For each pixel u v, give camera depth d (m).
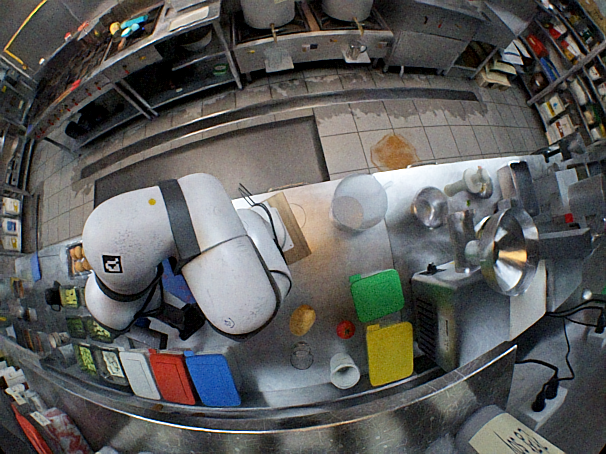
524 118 1.676
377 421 0.154
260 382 0.627
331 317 0.655
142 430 0.148
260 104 1.682
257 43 1.250
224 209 0.209
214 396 0.511
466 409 0.150
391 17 1.177
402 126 1.634
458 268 0.478
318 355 0.639
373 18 1.256
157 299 0.348
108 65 0.881
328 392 0.566
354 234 0.685
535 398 0.190
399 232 0.684
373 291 0.583
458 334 0.399
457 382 0.157
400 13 1.057
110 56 0.885
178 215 0.175
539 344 0.362
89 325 0.592
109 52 0.907
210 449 0.148
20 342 0.527
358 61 1.421
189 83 1.522
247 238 0.219
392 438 0.149
